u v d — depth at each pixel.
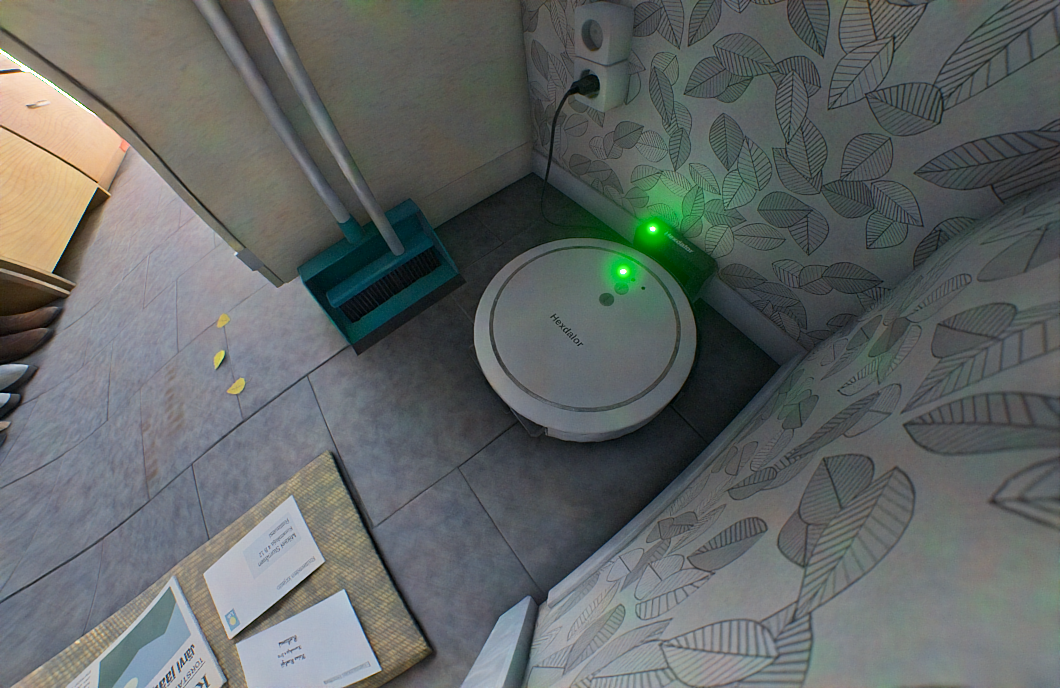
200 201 0.373
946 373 0.110
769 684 0.069
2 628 0.386
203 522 0.443
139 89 0.243
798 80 0.244
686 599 0.154
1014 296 0.105
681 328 0.430
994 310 0.108
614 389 0.402
